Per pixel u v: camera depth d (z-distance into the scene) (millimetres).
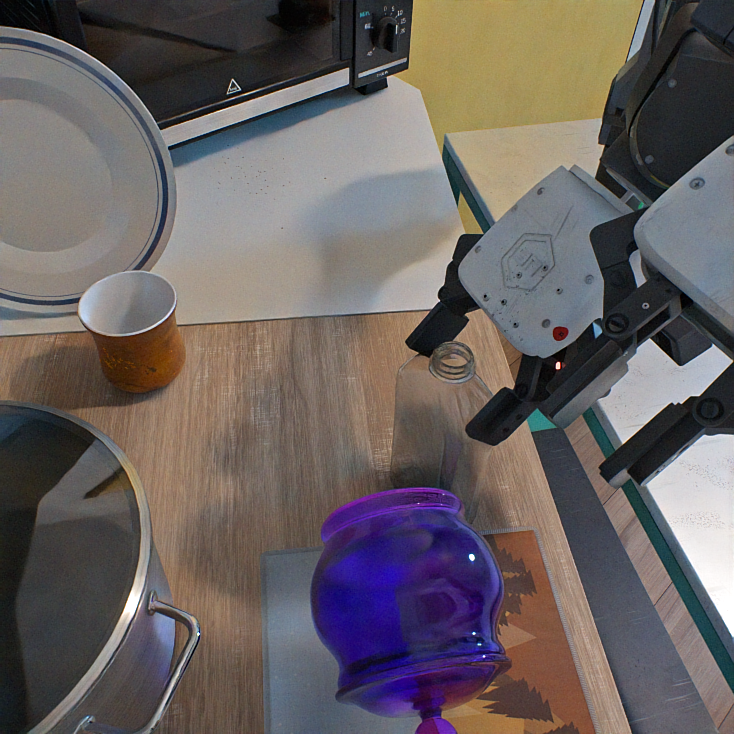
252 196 876
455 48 1499
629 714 1028
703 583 578
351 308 749
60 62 610
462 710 487
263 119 998
